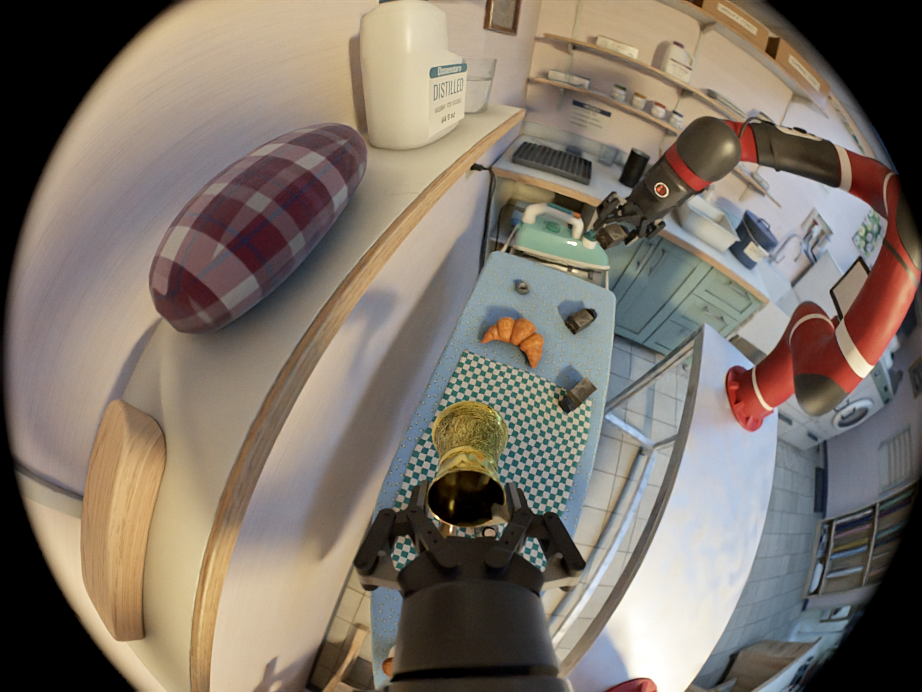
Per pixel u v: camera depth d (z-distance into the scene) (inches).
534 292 27.83
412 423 21.26
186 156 4.54
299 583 22.28
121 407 3.18
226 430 4.90
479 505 8.82
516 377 23.42
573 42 24.50
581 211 63.35
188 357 5.60
